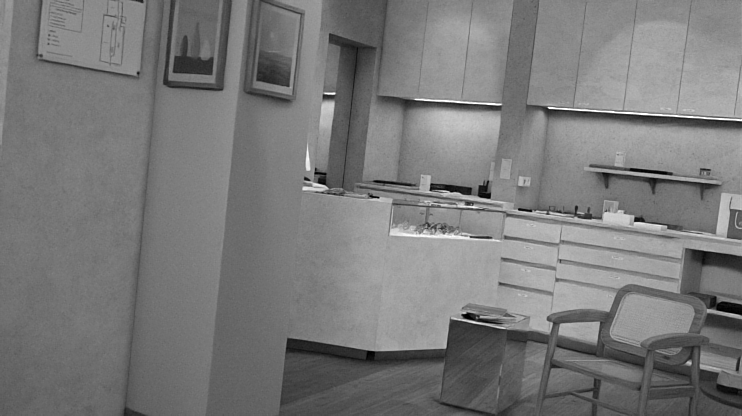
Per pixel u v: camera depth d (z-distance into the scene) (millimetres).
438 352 5253
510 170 6376
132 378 3445
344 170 7154
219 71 3152
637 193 6314
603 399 4693
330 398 4142
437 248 5096
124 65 3227
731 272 5897
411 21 6886
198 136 3250
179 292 3299
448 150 7214
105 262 3293
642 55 5839
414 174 7400
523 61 6333
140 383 3418
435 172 7283
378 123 7149
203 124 3236
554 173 6680
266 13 3183
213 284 3197
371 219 4910
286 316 3553
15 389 3031
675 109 5712
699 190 6067
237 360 3329
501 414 4191
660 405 4700
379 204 4897
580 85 6085
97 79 3155
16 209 2944
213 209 3201
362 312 4942
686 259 5579
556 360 3778
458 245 5179
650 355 3459
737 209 5690
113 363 3390
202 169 3236
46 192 3035
